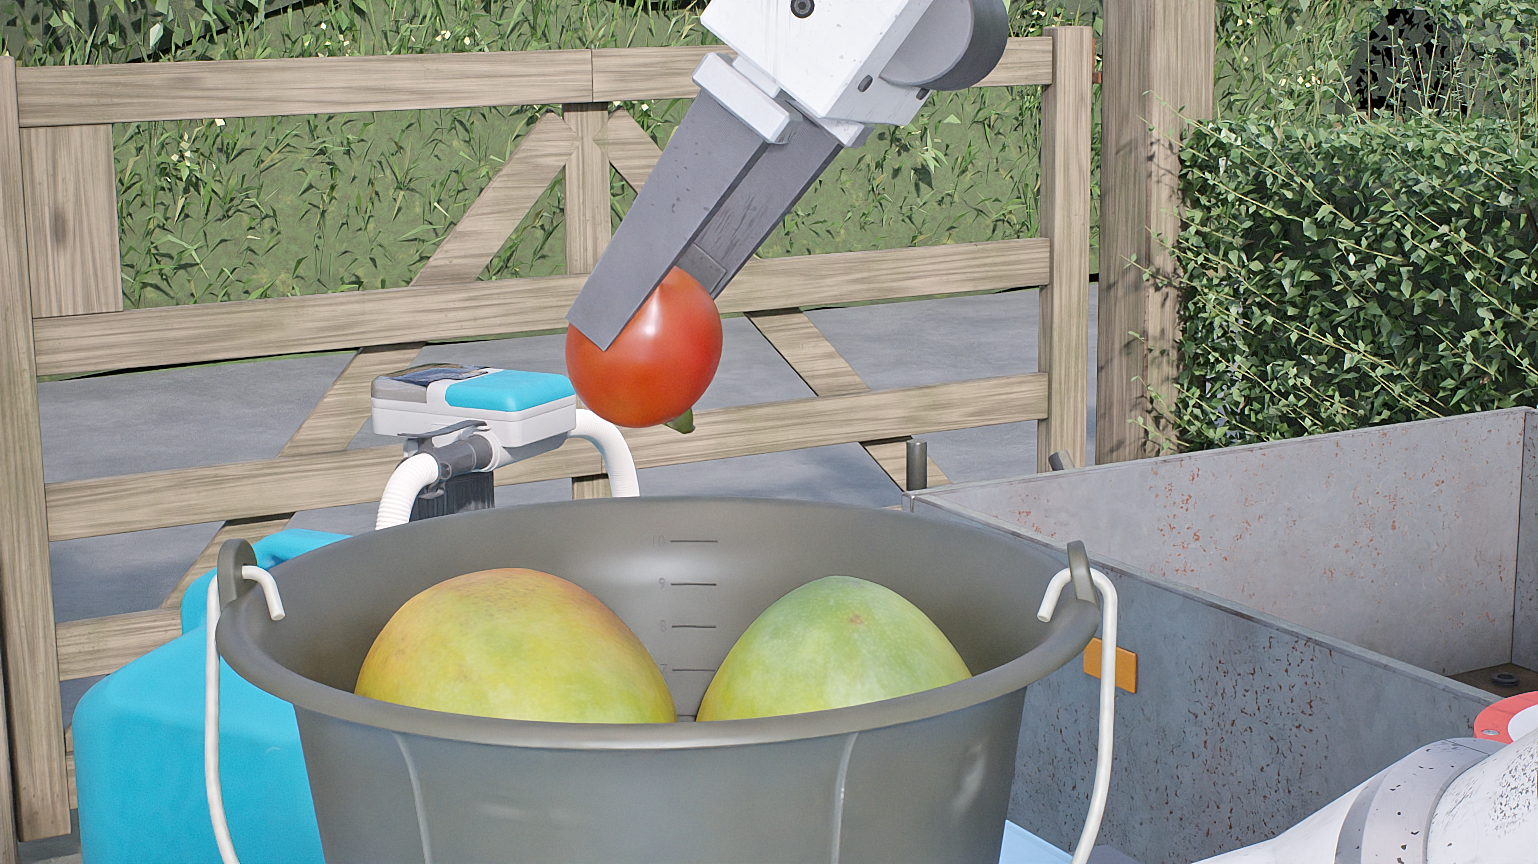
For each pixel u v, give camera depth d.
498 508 0.986
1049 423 3.741
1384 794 0.626
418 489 1.956
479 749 0.726
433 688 0.828
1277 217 3.531
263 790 2.043
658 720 0.849
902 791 0.759
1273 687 1.756
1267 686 1.762
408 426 2.095
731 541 0.992
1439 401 3.270
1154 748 1.896
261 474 3.110
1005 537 0.927
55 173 2.912
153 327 3.005
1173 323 3.680
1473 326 3.197
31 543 2.962
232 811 2.066
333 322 3.124
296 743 2.020
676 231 0.769
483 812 0.740
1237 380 3.702
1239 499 2.393
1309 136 3.355
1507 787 0.586
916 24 0.751
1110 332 3.736
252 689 2.068
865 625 0.812
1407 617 2.543
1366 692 1.665
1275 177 3.455
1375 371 3.337
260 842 2.057
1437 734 1.605
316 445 3.166
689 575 0.991
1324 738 1.710
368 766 0.763
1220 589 2.401
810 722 0.707
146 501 3.039
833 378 3.556
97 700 2.134
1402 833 0.612
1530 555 2.593
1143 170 3.617
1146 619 1.888
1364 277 3.300
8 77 2.850
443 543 0.961
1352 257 3.244
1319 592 2.471
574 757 0.718
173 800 2.100
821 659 0.805
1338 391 3.412
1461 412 3.214
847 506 0.985
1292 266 3.448
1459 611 2.583
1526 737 0.601
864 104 0.768
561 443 2.142
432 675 0.831
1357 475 2.470
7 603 2.959
